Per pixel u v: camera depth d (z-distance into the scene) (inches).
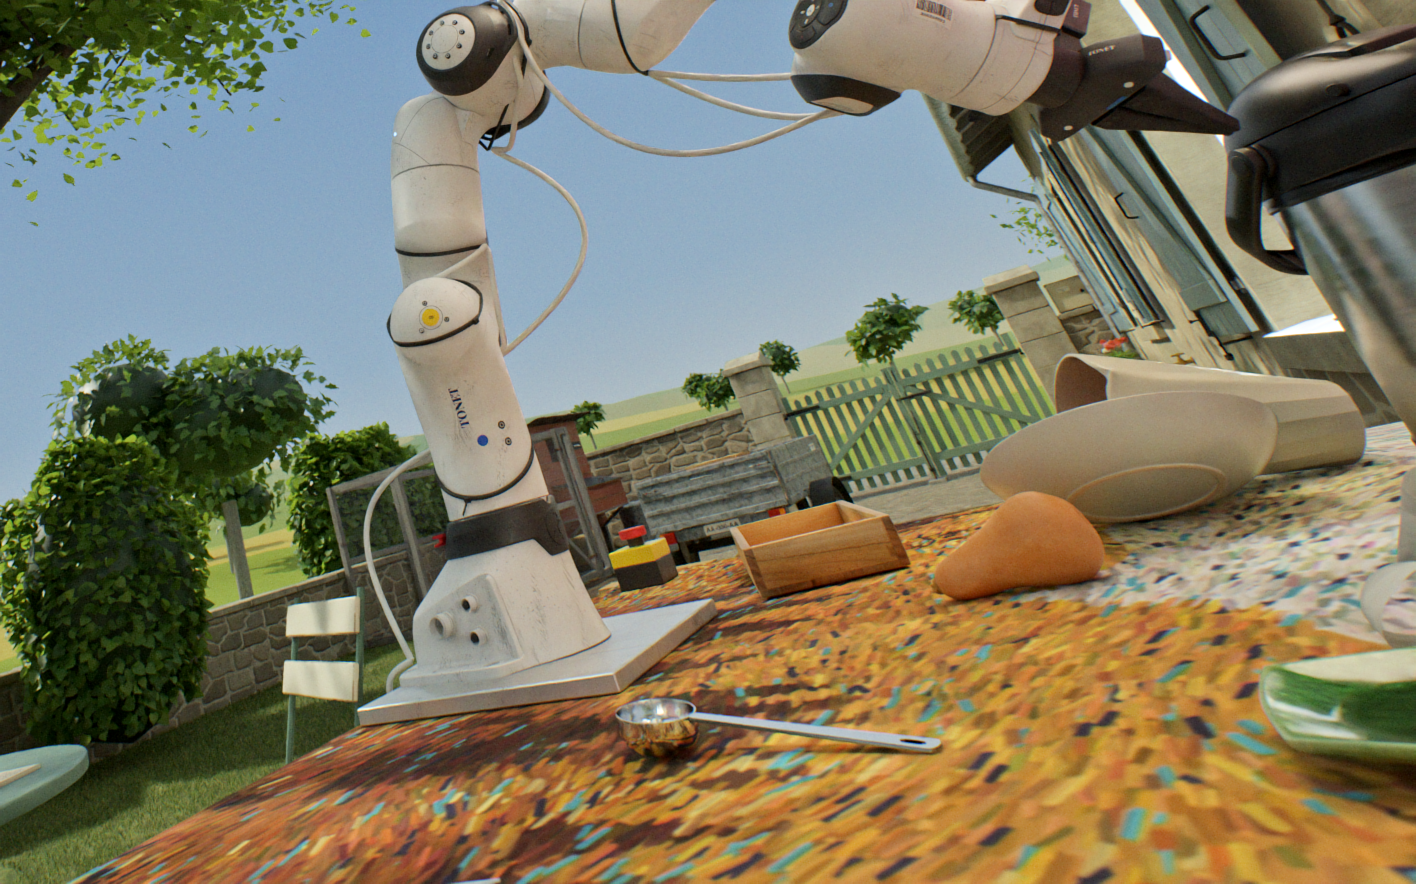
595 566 338.44
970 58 27.71
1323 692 13.30
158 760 209.33
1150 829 12.03
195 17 259.35
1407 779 11.55
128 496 238.21
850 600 31.58
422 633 35.60
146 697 213.30
